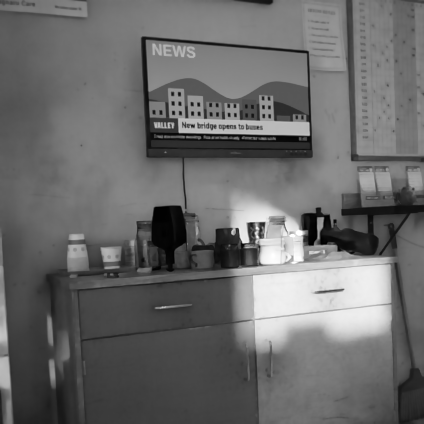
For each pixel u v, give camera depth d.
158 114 2.382
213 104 2.475
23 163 2.311
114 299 2.033
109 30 2.424
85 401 2.007
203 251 2.220
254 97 2.550
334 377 2.409
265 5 2.703
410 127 3.041
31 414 2.359
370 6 2.914
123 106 2.459
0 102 2.269
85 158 2.405
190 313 2.147
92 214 2.425
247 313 2.239
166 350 2.116
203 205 2.619
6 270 2.301
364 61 2.912
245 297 2.234
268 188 2.745
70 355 2.066
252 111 2.549
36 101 2.321
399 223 3.057
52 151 2.353
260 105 2.563
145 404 2.092
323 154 2.857
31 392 2.356
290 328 2.317
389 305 2.507
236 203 2.683
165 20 2.517
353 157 2.902
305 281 2.336
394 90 2.991
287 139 2.622
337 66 2.848
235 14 2.645
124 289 2.046
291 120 2.627
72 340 2.017
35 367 2.358
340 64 2.851
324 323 2.379
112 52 2.433
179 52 2.407
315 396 2.376
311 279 2.347
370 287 2.463
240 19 2.656
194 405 2.167
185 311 2.139
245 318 2.237
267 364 2.282
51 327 2.377
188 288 2.140
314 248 2.570
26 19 2.295
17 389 2.334
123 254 2.483
